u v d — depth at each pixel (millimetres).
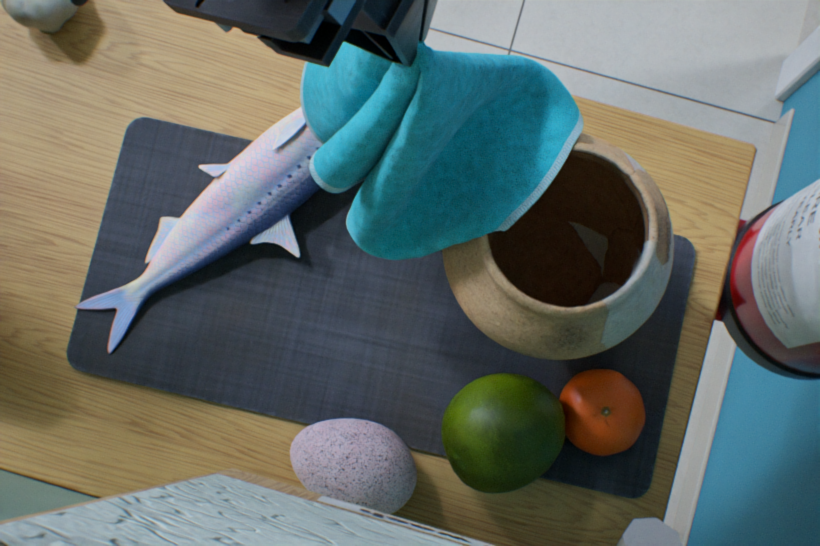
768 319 827
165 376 708
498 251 703
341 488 646
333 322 712
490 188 578
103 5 745
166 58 740
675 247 717
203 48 740
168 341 711
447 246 592
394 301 713
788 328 800
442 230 591
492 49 1610
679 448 704
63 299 719
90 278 717
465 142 585
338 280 715
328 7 349
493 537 697
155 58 740
